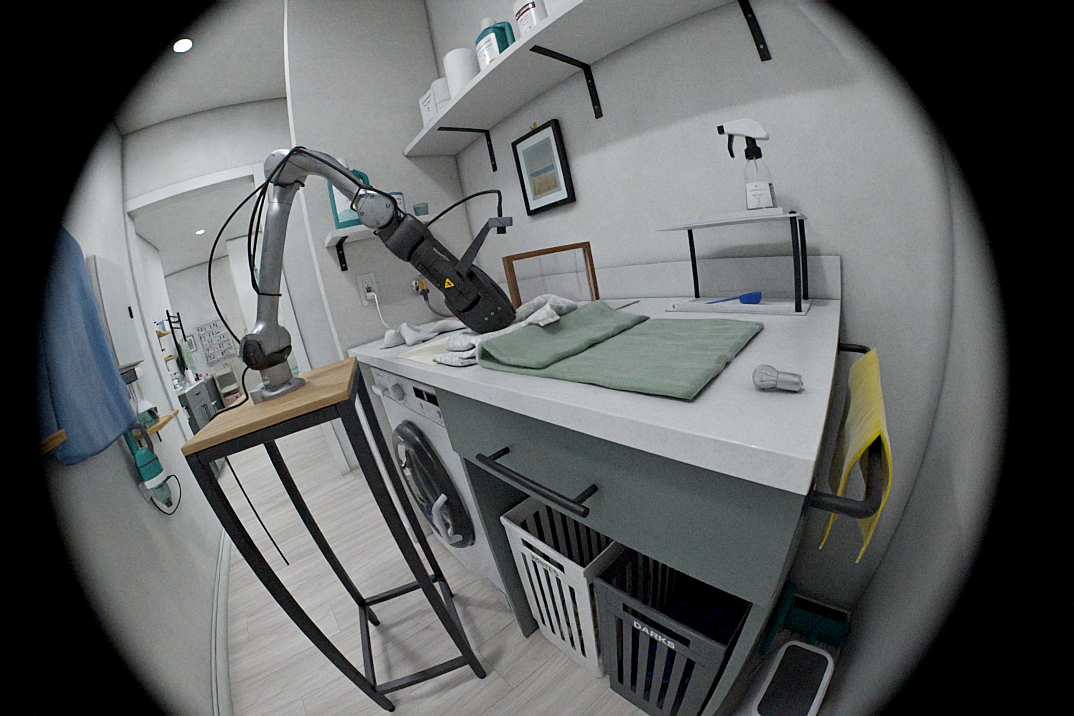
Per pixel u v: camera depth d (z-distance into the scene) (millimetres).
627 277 917
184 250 3181
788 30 351
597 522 388
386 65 1022
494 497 759
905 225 369
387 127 1099
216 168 1353
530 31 564
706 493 257
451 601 957
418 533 1001
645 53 603
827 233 505
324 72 883
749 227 632
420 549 1388
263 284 538
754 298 549
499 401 437
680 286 806
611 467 337
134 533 657
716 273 720
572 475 393
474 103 872
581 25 535
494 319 613
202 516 1300
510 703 709
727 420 240
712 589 836
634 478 317
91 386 550
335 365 776
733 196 630
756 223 616
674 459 259
